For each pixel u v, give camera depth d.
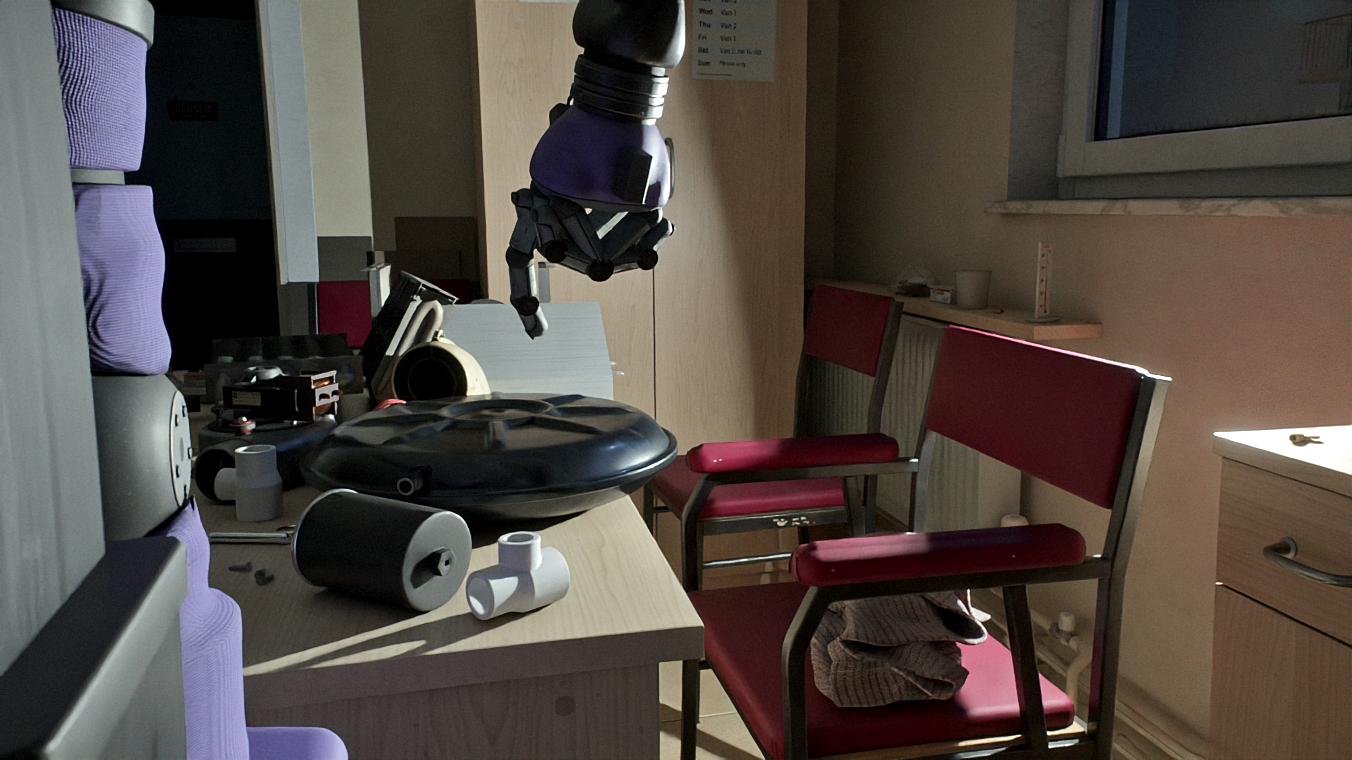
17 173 0.226
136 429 0.411
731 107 2.602
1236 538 1.160
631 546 0.948
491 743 0.774
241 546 0.969
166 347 0.438
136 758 0.241
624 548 0.943
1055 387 1.376
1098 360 1.316
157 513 0.424
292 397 1.172
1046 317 1.972
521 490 0.948
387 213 2.844
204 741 0.431
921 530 1.733
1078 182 2.175
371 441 1.020
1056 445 1.355
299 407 1.178
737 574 2.804
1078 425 1.318
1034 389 1.418
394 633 0.769
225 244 5.891
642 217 0.695
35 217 0.235
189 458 0.463
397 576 0.775
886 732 1.233
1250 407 1.600
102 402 0.404
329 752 0.541
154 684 0.258
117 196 0.405
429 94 2.829
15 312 0.220
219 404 1.248
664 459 1.061
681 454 2.695
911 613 1.356
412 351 1.372
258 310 5.955
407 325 1.439
